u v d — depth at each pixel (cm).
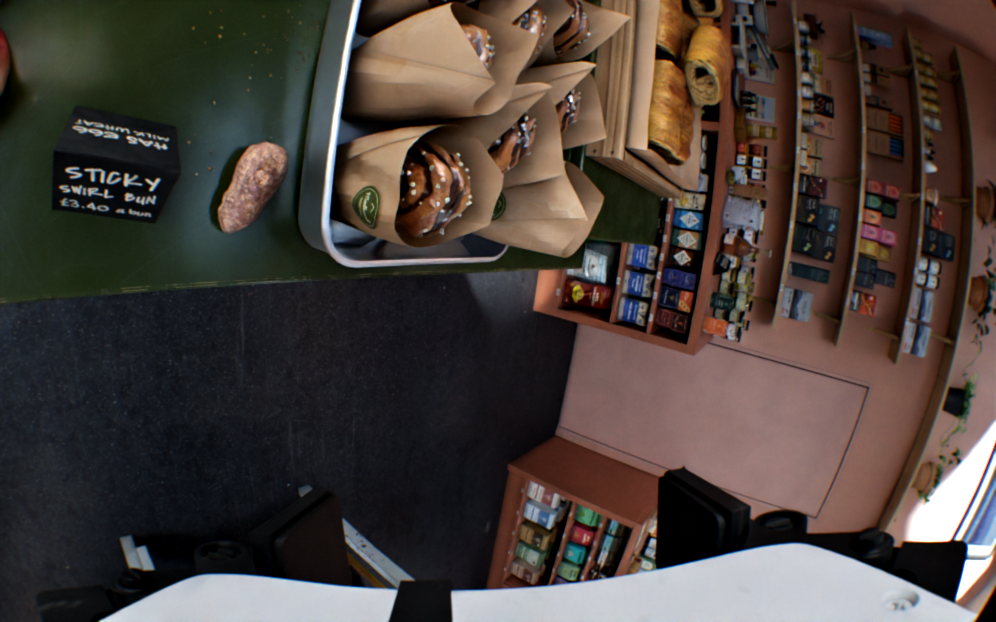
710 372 242.5
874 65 144.2
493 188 33.3
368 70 32.8
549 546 275.7
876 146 152.5
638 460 274.9
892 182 158.9
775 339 215.4
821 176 189.3
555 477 258.7
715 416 240.6
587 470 269.5
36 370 69.1
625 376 279.5
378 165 32.2
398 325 174.7
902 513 149.4
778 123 201.9
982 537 84.1
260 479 135.3
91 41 18.7
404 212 33.0
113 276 25.9
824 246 179.7
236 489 127.7
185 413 110.4
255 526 135.2
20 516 58.3
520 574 276.9
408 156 32.3
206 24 26.3
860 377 179.8
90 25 18.0
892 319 165.7
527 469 265.2
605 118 45.5
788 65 190.6
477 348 218.8
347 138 40.5
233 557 6.6
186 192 29.7
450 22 27.1
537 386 276.9
